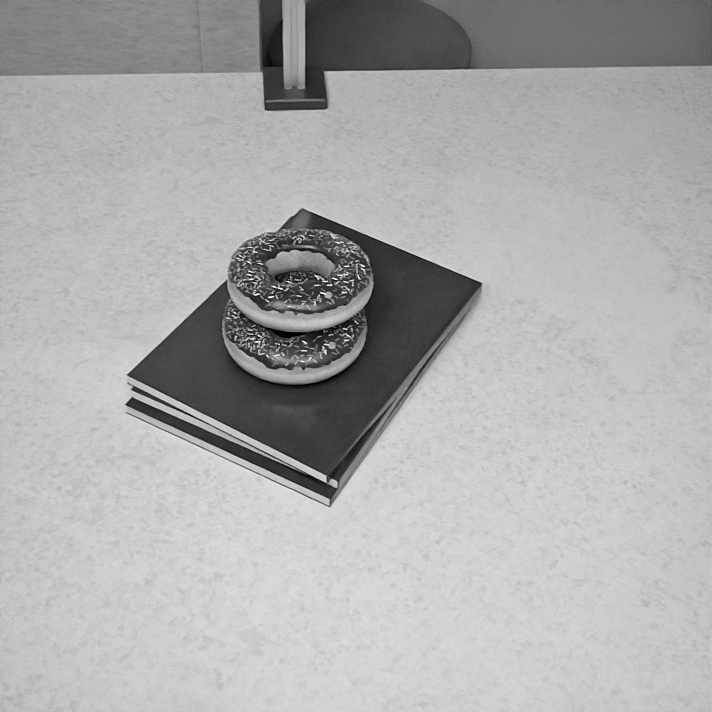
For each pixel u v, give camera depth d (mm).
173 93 1154
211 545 783
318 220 982
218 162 1078
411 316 905
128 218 1017
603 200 1060
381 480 827
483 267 990
